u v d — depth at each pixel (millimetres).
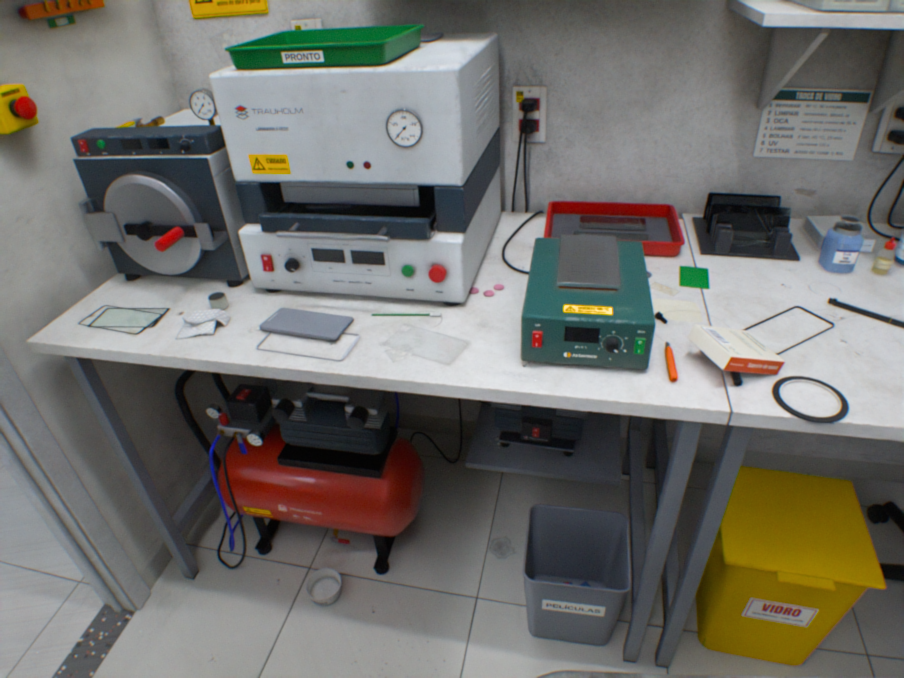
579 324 832
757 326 947
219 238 1069
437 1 1198
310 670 1305
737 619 1183
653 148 1274
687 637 1318
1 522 1696
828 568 1038
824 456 1645
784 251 1117
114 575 1355
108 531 1321
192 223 1063
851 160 1193
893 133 1123
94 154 1064
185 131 1020
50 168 1109
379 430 1337
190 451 1623
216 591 1483
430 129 893
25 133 1047
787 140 1197
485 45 1014
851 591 1038
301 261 1054
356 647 1346
